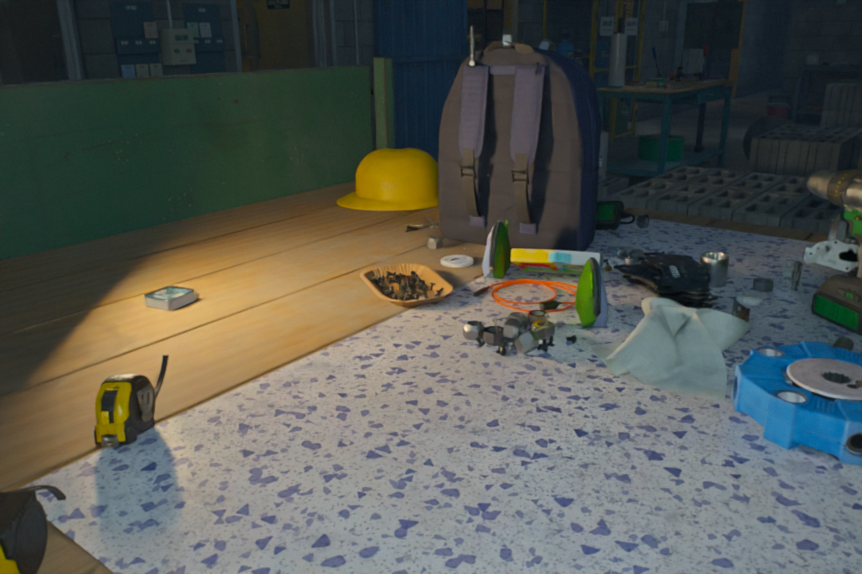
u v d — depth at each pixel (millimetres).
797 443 768
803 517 660
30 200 1497
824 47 10601
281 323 1128
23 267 1422
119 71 4496
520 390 902
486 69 1393
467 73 1415
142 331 1104
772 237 1555
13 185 1466
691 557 612
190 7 4791
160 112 1688
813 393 780
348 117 2172
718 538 634
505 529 649
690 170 3214
